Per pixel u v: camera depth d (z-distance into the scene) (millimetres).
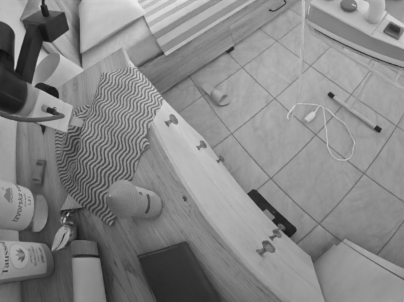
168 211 224
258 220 481
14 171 198
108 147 294
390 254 443
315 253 535
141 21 1169
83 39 947
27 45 189
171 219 214
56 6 940
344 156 903
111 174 260
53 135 305
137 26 1135
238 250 201
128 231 183
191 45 1295
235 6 1412
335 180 814
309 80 1308
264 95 1263
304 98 1213
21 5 616
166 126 471
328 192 772
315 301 146
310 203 742
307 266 334
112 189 185
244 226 333
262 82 1340
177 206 233
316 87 1261
